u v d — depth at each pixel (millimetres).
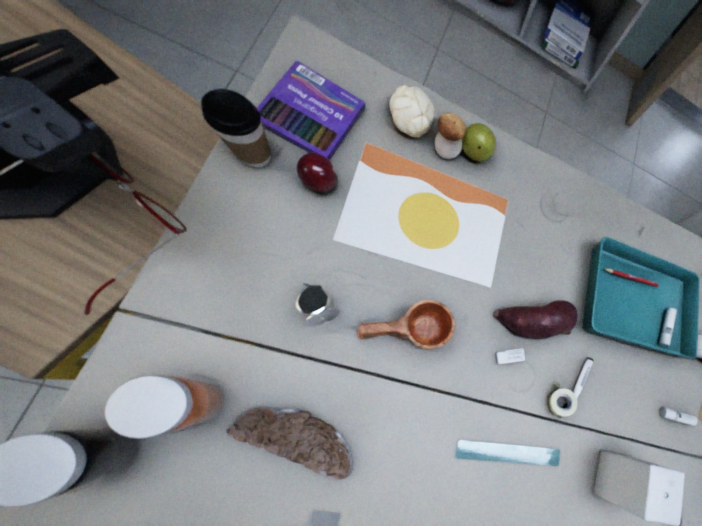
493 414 634
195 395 439
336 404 538
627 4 1640
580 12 1734
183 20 1199
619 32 1618
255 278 525
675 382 820
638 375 780
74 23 520
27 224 463
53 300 460
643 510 557
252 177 547
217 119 447
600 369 743
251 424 481
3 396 890
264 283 529
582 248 780
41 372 447
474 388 628
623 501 603
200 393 441
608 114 1946
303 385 526
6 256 450
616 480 635
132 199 510
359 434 544
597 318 759
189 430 466
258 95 571
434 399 597
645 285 832
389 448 557
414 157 660
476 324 651
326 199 585
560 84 1842
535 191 757
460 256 660
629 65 2002
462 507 585
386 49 1481
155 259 483
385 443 556
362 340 569
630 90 2054
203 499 459
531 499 634
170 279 486
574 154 1795
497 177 725
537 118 1740
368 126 635
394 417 568
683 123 2199
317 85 598
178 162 540
